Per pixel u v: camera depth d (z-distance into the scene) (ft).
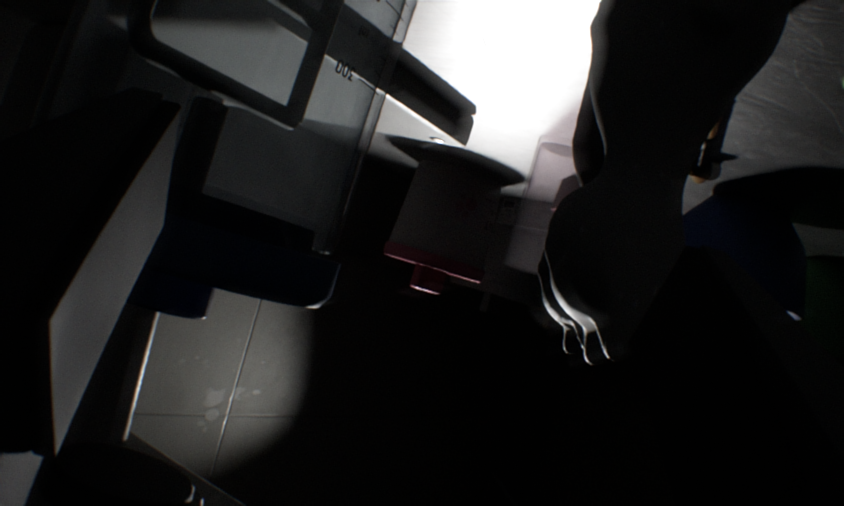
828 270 1.776
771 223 1.394
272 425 2.650
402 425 3.447
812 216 1.427
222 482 2.479
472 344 3.863
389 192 2.841
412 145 2.107
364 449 3.215
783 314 0.229
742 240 1.374
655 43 0.517
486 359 4.050
